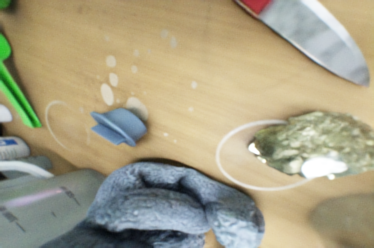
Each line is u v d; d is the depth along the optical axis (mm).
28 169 198
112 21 127
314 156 71
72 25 144
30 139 281
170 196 117
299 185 123
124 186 122
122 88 151
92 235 82
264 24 91
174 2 104
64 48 159
